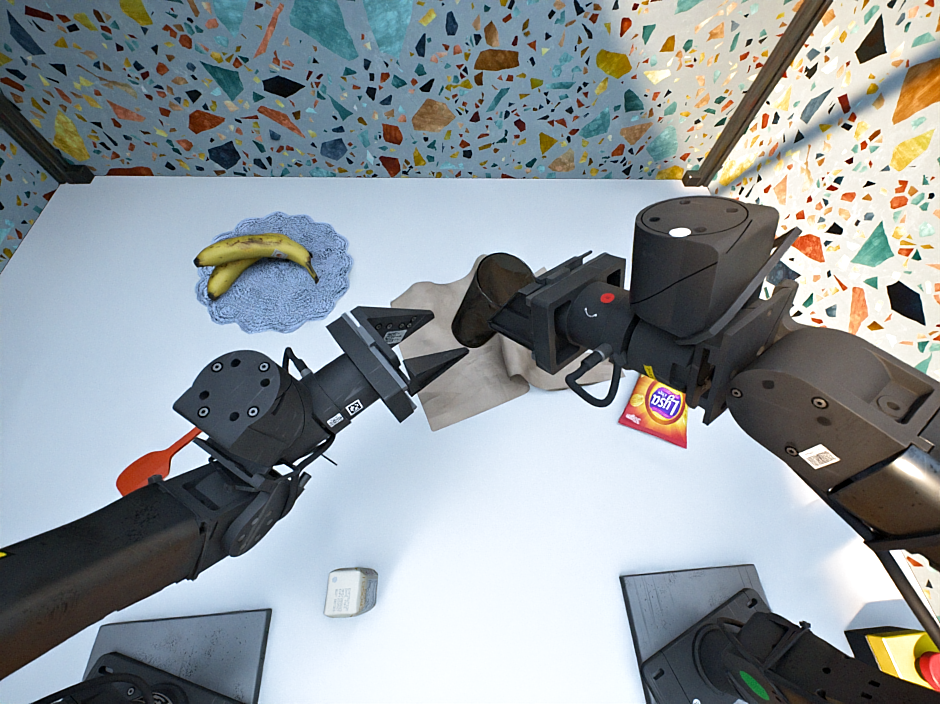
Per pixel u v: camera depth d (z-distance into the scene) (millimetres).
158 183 821
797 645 341
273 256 697
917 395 192
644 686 458
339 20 622
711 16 655
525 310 347
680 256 207
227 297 691
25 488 525
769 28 677
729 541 550
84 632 455
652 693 444
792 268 716
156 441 565
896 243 551
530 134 814
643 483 582
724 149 847
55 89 676
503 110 766
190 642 443
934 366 513
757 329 220
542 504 558
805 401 195
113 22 603
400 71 692
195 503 271
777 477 599
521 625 486
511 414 621
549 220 844
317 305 694
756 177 789
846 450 190
